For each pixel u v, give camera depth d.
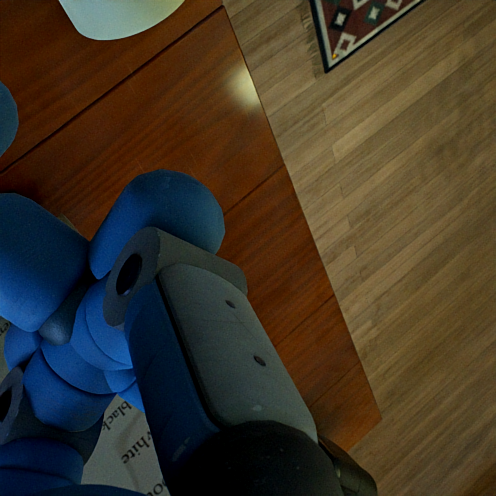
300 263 0.524
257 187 0.450
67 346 0.154
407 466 3.277
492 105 2.010
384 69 1.639
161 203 0.146
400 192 1.967
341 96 1.600
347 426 0.736
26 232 0.149
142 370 0.116
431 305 2.487
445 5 1.647
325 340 0.609
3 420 0.162
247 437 0.094
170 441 0.101
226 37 0.370
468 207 2.257
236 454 0.091
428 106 1.825
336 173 1.744
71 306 0.152
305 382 0.629
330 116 1.614
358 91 1.626
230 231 0.456
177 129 0.384
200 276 0.128
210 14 0.358
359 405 0.726
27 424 0.159
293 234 0.499
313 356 0.612
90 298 0.149
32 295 0.149
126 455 0.273
